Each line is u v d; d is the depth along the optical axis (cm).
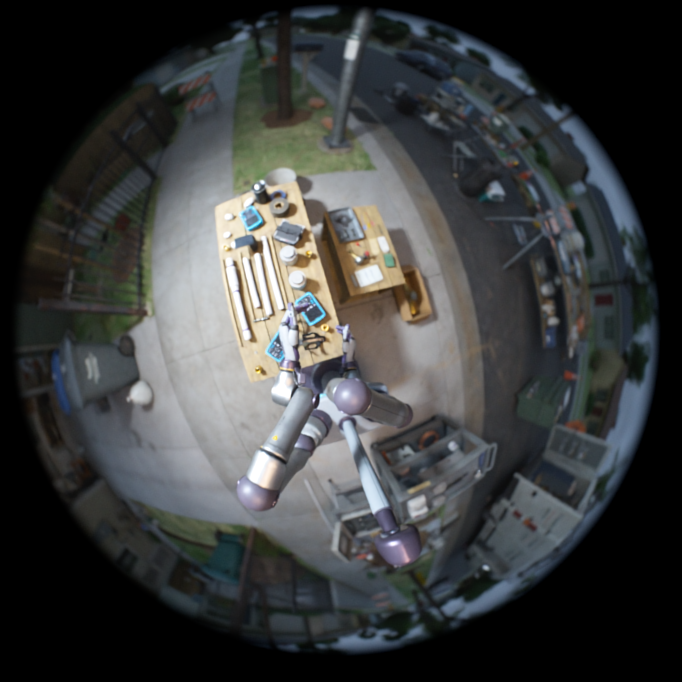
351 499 169.9
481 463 98.7
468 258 184.4
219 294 150.5
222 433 151.6
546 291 165.9
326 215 115.7
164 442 140.0
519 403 188.3
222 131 137.8
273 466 30.0
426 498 94.2
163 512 129.4
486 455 98.8
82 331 109.2
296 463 46.4
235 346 153.4
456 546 226.9
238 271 81.3
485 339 189.2
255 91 136.6
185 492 141.1
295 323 50.0
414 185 175.2
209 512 145.2
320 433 69.8
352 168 162.8
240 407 154.3
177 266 142.9
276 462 30.7
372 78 167.1
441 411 180.4
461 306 183.2
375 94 168.1
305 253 82.2
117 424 124.9
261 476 28.2
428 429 161.9
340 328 81.2
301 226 80.5
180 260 143.1
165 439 140.5
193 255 145.3
